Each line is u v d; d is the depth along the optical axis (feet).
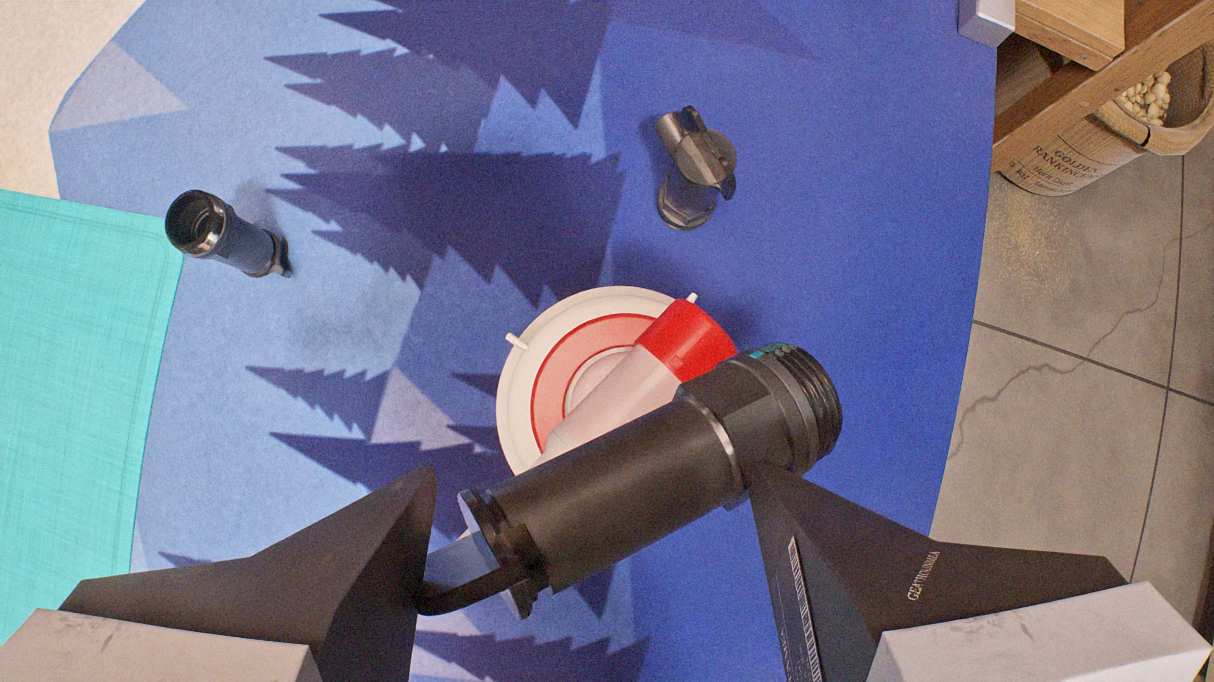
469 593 0.324
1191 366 3.639
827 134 1.154
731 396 0.420
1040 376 3.609
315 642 0.218
